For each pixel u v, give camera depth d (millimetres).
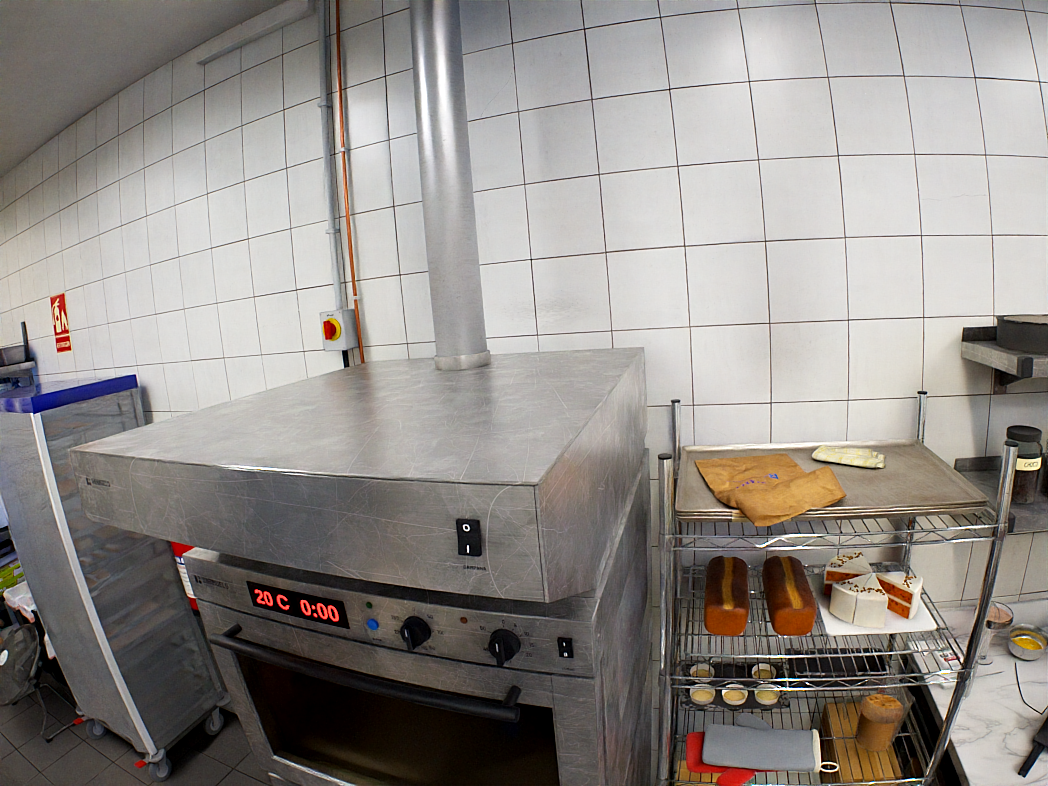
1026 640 1085
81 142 1912
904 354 1177
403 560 516
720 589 1090
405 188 1480
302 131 1548
